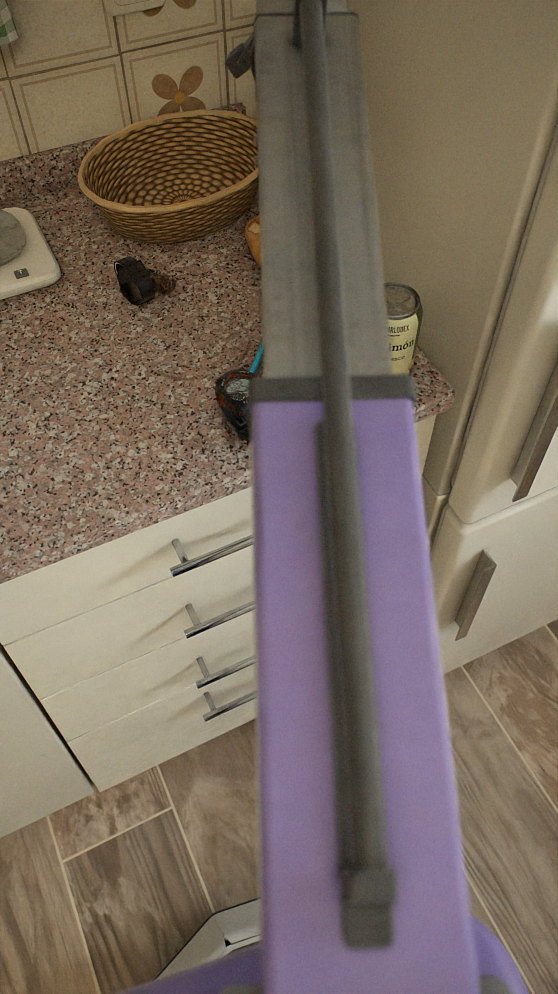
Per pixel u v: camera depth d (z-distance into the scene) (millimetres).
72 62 1047
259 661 392
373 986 338
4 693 1018
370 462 432
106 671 1097
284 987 337
